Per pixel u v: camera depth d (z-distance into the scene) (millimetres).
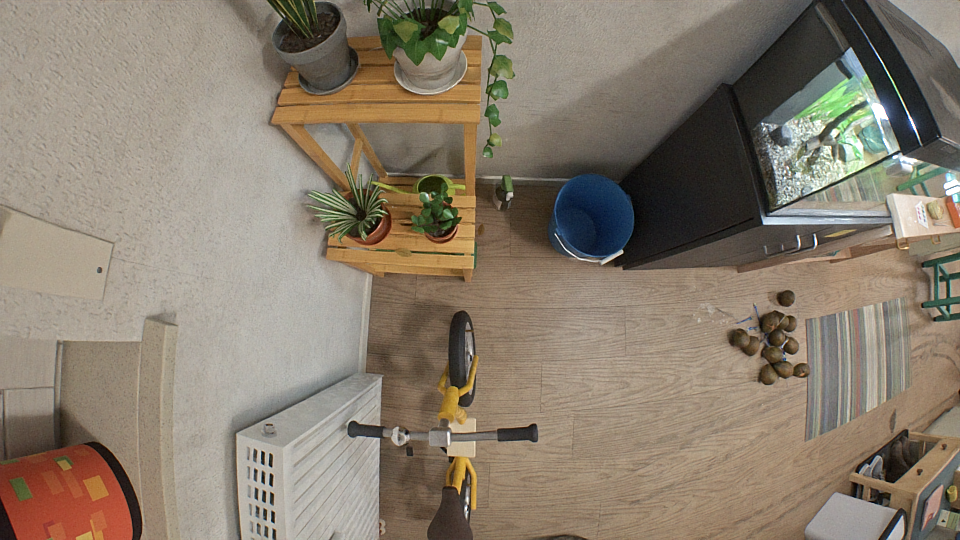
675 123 824
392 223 761
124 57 223
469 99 501
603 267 1188
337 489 502
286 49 418
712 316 1108
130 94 239
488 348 1090
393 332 1105
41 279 139
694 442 934
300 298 655
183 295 327
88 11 167
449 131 947
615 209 1089
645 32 541
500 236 1229
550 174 1215
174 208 319
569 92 745
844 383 933
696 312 1117
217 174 401
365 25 566
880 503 559
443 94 504
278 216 575
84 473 144
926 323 966
